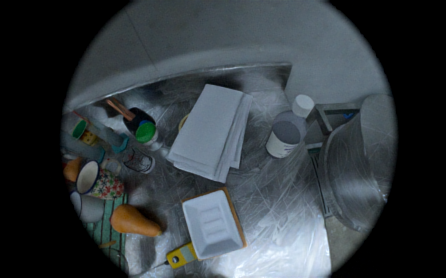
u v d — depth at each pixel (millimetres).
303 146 314
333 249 772
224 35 261
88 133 324
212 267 208
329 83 404
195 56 302
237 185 285
